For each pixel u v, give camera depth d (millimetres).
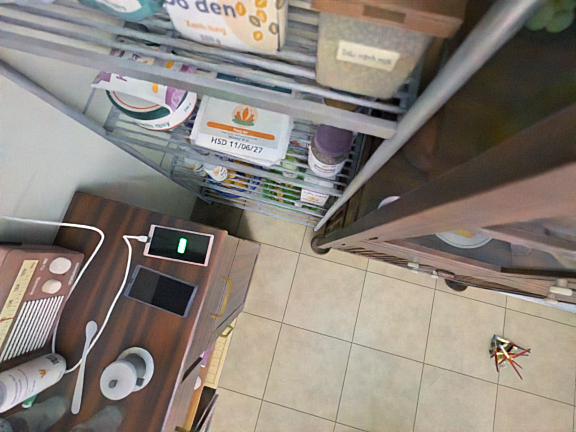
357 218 610
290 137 611
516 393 1257
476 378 1270
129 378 480
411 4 176
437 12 175
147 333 550
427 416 1240
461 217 239
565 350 1291
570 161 120
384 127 282
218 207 1440
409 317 1325
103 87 528
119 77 517
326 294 1349
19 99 468
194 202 1313
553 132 133
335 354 1294
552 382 1265
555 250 284
